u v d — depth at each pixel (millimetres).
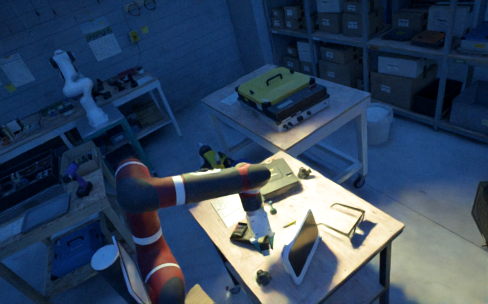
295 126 1918
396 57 2816
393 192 2371
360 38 2999
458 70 3412
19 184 2141
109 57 3725
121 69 3851
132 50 3830
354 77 3404
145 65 3984
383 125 2678
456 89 2751
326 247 1241
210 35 4283
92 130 2827
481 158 2403
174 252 2475
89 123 2947
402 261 1944
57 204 1966
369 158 2720
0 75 3247
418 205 2225
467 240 1940
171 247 2523
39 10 3196
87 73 3669
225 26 4346
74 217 1899
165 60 4093
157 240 1163
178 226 2685
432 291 1767
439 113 2648
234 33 4461
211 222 1508
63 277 2248
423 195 2280
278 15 3772
